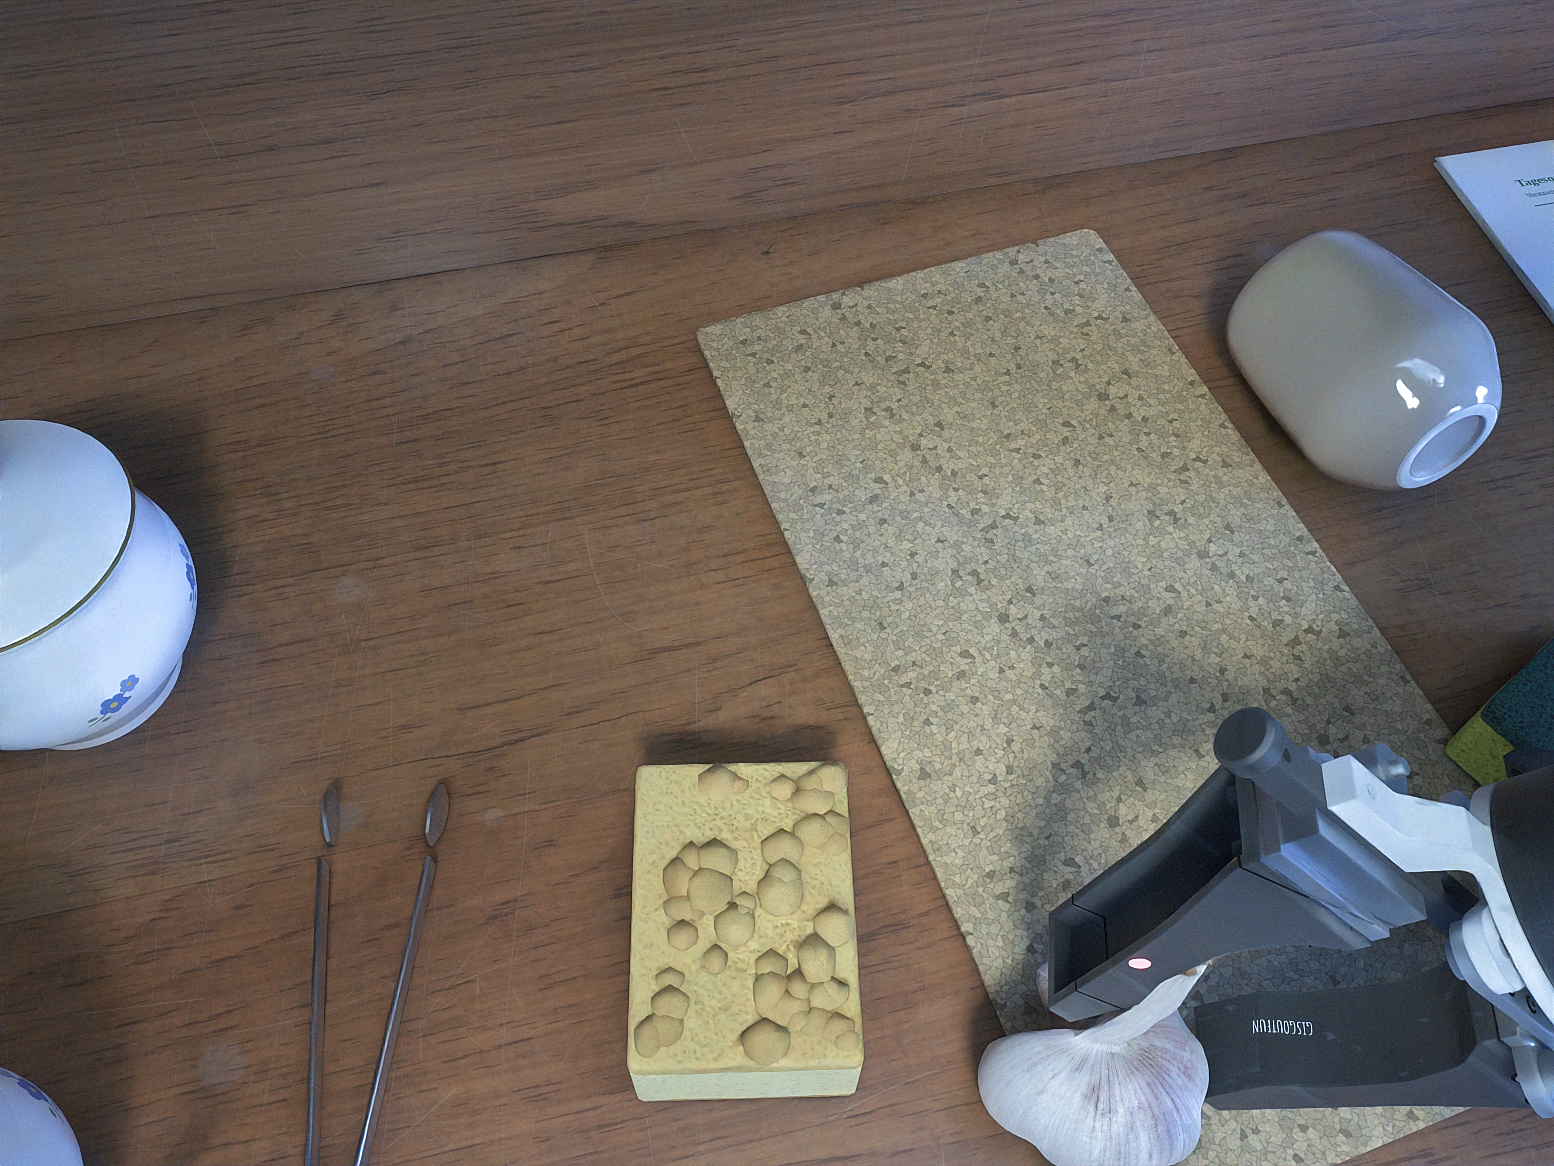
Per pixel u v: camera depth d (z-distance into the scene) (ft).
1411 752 1.395
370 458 1.608
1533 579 1.528
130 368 1.683
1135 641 1.466
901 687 1.432
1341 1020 1.127
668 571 1.522
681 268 1.790
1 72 1.422
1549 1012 0.863
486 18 1.501
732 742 1.405
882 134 1.766
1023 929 1.287
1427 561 1.540
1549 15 1.871
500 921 1.296
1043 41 1.705
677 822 1.227
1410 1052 1.080
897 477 1.587
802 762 1.264
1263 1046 1.136
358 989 1.259
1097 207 1.864
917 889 1.318
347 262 1.731
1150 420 1.640
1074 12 1.680
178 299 1.716
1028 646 1.461
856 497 1.571
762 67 1.639
